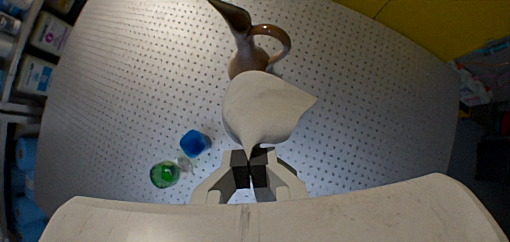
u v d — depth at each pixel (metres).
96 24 0.648
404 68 0.580
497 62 0.779
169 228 0.062
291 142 0.583
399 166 0.561
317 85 0.590
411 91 0.574
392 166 0.563
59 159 0.619
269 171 0.100
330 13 0.603
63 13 0.802
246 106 0.145
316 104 0.587
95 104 0.623
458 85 0.564
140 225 0.063
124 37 0.634
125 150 0.605
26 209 0.672
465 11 0.377
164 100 0.609
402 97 0.575
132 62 0.624
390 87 0.579
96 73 0.631
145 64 0.621
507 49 0.624
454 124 0.557
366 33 0.594
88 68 0.635
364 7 0.643
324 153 0.581
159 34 0.626
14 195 0.680
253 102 0.148
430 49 0.657
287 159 0.581
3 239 0.427
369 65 0.587
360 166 0.569
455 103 0.561
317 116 0.585
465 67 1.081
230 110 0.158
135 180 0.597
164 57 0.619
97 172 0.606
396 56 0.584
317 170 0.575
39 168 0.625
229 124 0.154
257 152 0.112
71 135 0.622
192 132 0.521
